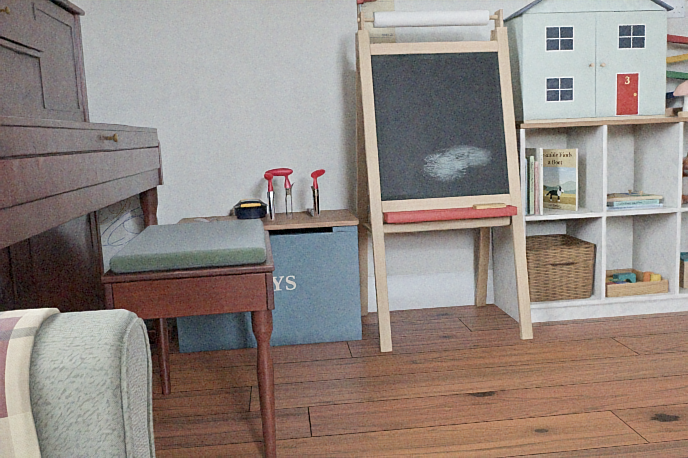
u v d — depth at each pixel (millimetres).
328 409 1850
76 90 2232
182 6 2611
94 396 540
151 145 2208
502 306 2776
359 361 2231
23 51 1733
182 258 1456
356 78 2457
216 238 1629
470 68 2413
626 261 2922
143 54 2622
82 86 2288
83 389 539
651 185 2736
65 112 2101
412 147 2368
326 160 2754
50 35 1997
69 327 560
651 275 2664
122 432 548
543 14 2449
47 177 1197
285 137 2724
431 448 1596
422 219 2284
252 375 2142
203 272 1451
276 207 2760
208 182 2717
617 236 2901
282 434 1707
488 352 2263
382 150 2353
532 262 2557
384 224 2350
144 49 2619
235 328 2406
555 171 2668
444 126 2387
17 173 1060
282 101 2702
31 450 530
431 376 2065
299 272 2402
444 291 2865
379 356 2272
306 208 2774
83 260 2186
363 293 2752
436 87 2392
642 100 2534
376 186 2336
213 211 2736
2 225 1010
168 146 2681
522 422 1714
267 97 2694
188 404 1928
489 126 2409
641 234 2835
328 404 1885
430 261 2861
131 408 565
